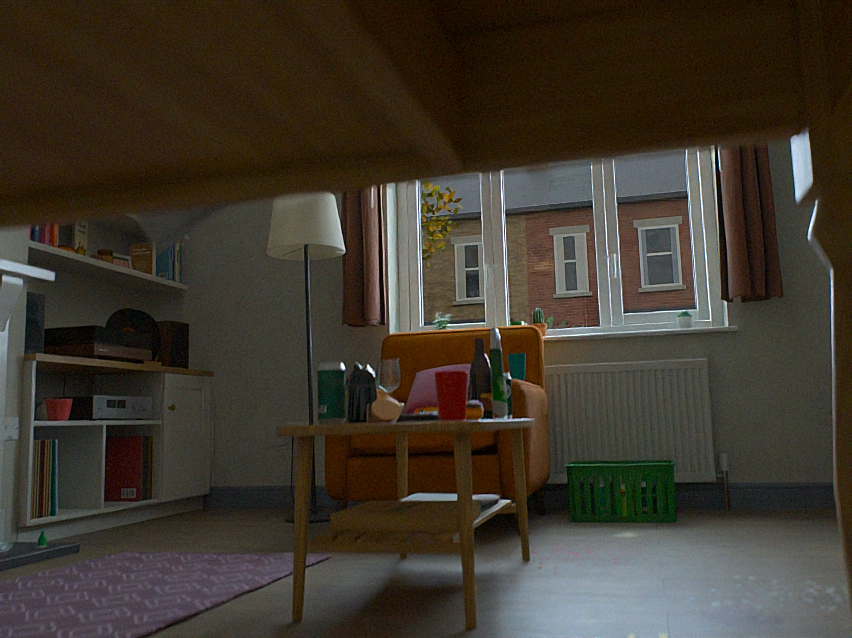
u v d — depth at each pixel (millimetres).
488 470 2944
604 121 519
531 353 3664
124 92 448
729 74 500
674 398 3625
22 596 2075
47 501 3191
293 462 4201
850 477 449
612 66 522
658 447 3616
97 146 532
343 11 331
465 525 1675
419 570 2311
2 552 2668
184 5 358
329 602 1928
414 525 1784
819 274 3611
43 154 544
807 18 473
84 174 589
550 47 535
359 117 495
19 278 2935
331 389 1813
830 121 463
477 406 1894
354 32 349
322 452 4163
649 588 1982
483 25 544
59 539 3209
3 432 2923
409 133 473
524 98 535
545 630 1616
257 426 4283
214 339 4419
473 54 549
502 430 2953
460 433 1710
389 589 2059
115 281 4168
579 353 3862
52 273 3035
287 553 2690
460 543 1679
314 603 1922
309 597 1990
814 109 466
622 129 515
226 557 2586
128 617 1807
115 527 3556
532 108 533
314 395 4214
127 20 370
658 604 1811
